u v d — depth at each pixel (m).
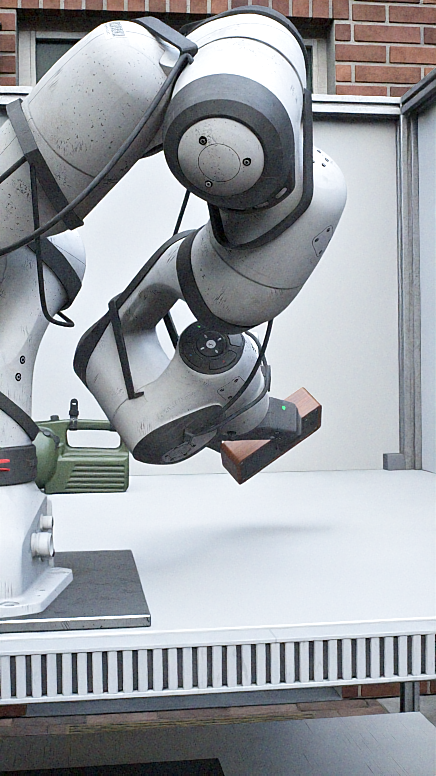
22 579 0.880
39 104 0.820
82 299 2.109
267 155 0.742
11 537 0.879
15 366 0.952
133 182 2.121
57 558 1.113
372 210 2.197
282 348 2.172
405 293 2.169
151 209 2.127
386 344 2.205
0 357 0.943
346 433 2.195
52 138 0.818
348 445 2.196
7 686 0.788
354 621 0.860
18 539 0.882
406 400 2.172
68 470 1.811
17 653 0.788
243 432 1.165
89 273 2.110
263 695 2.981
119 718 2.812
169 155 0.760
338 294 2.188
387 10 2.941
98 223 2.112
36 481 1.790
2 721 2.789
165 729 2.090
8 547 0.872
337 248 2.187
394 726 2.088
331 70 2.965
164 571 1.088
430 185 2.099
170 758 1.929
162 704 2.910
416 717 2.140
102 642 0.811
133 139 0.741
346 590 0.981
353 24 2.928
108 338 1.074
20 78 2.908
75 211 0.879
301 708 2.874
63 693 0.795
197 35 0.825
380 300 2.202
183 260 0.930
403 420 2.180
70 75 0.797
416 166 2.169
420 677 0.836
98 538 1.314
